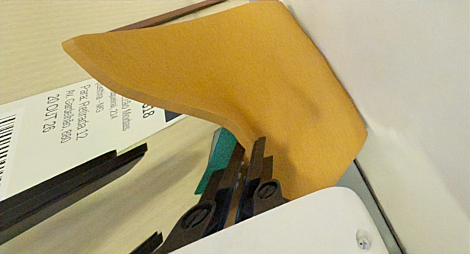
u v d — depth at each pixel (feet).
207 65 0.417
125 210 0.334
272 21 0.603
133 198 0.347
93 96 0.409
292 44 0.581
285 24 0.619
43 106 0.367
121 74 0.258
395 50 0.380
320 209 0.176
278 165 0.421
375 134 0.499
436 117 0.338
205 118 0.285
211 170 0.375
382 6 0.381
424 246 0.442
